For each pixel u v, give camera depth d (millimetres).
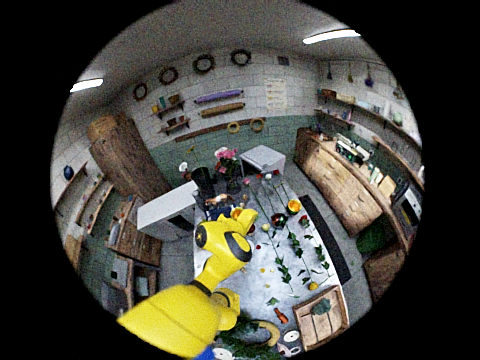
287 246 594
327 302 198
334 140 1462
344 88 865
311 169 1904
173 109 1400
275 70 1213
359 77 463
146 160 1624
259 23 333
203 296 98
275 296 368
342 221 1181
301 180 2130
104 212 791
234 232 309
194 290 104
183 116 1420
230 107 1484
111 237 670
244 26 398
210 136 1867
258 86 1403
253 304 351
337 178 1260
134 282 631
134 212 1108
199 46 707
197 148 1964
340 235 1114
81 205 369
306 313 213
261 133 1995
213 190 941
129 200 1130
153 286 760
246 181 1036
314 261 464
